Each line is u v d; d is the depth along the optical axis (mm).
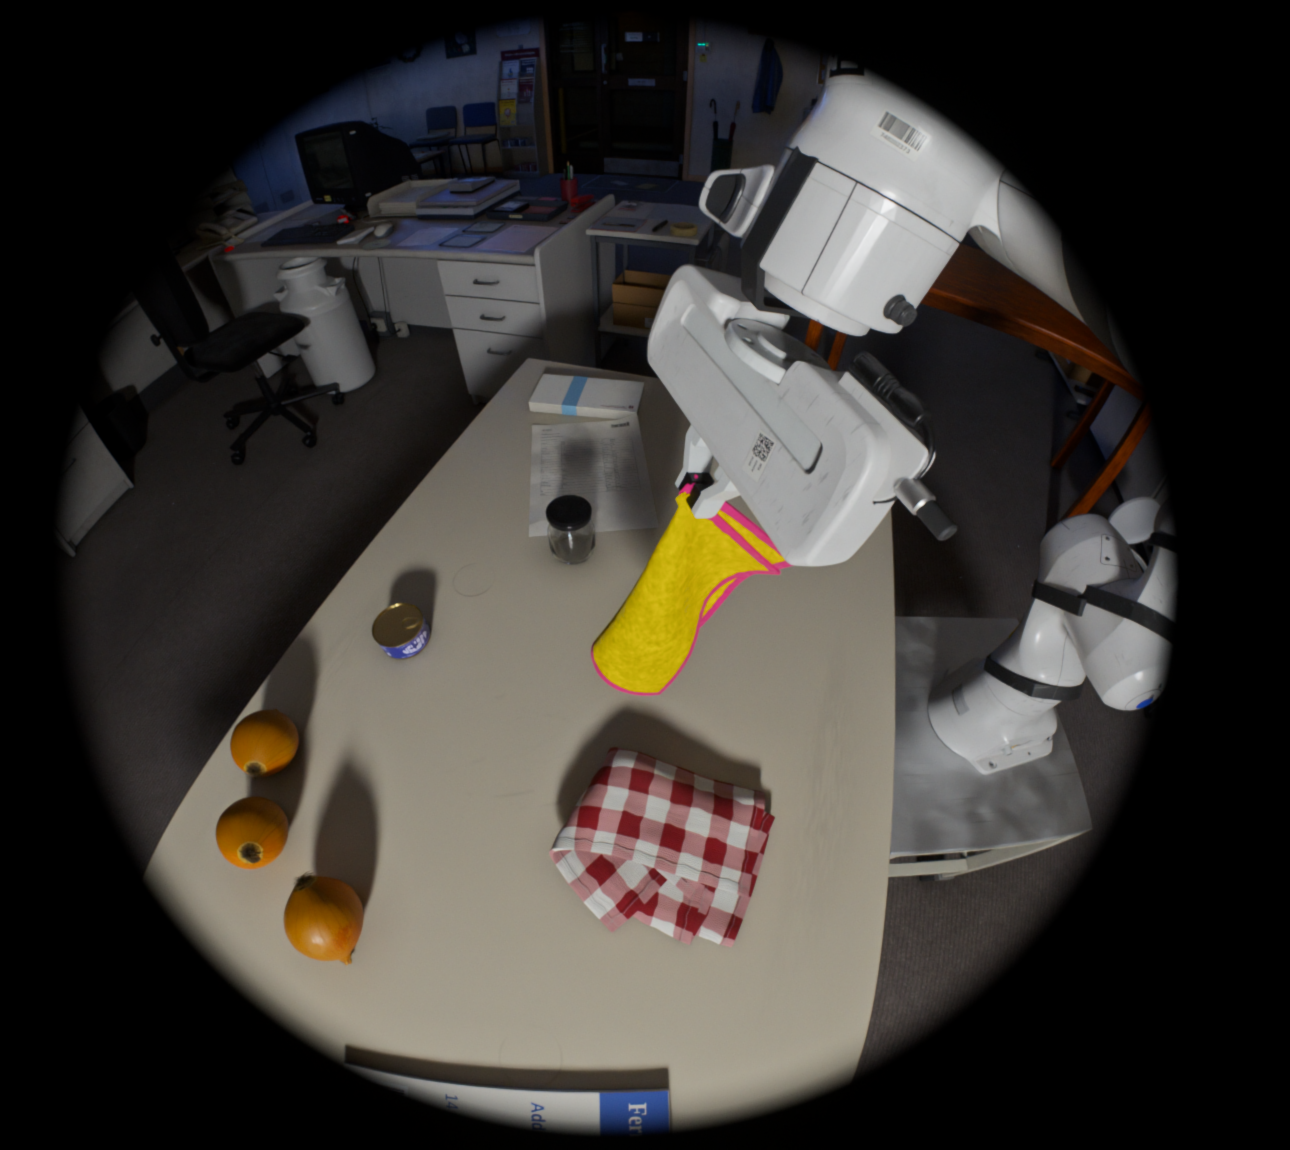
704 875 457
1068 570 514
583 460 886
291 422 2103
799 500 227
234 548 1761
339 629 670
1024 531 1762
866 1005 398
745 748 563
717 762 554
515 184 2152
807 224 180
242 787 532
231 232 2067
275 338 1852
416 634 621
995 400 2332
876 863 480
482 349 2009
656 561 360
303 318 2063
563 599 697
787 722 581
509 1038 392
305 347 2184
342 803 526
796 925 449
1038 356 2659
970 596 1578
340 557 1723
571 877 464
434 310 2628
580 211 1975
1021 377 2496
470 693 610
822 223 176
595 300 2049
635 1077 371
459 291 1829
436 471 875
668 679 478
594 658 475
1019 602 1558
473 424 961
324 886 417
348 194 2059
